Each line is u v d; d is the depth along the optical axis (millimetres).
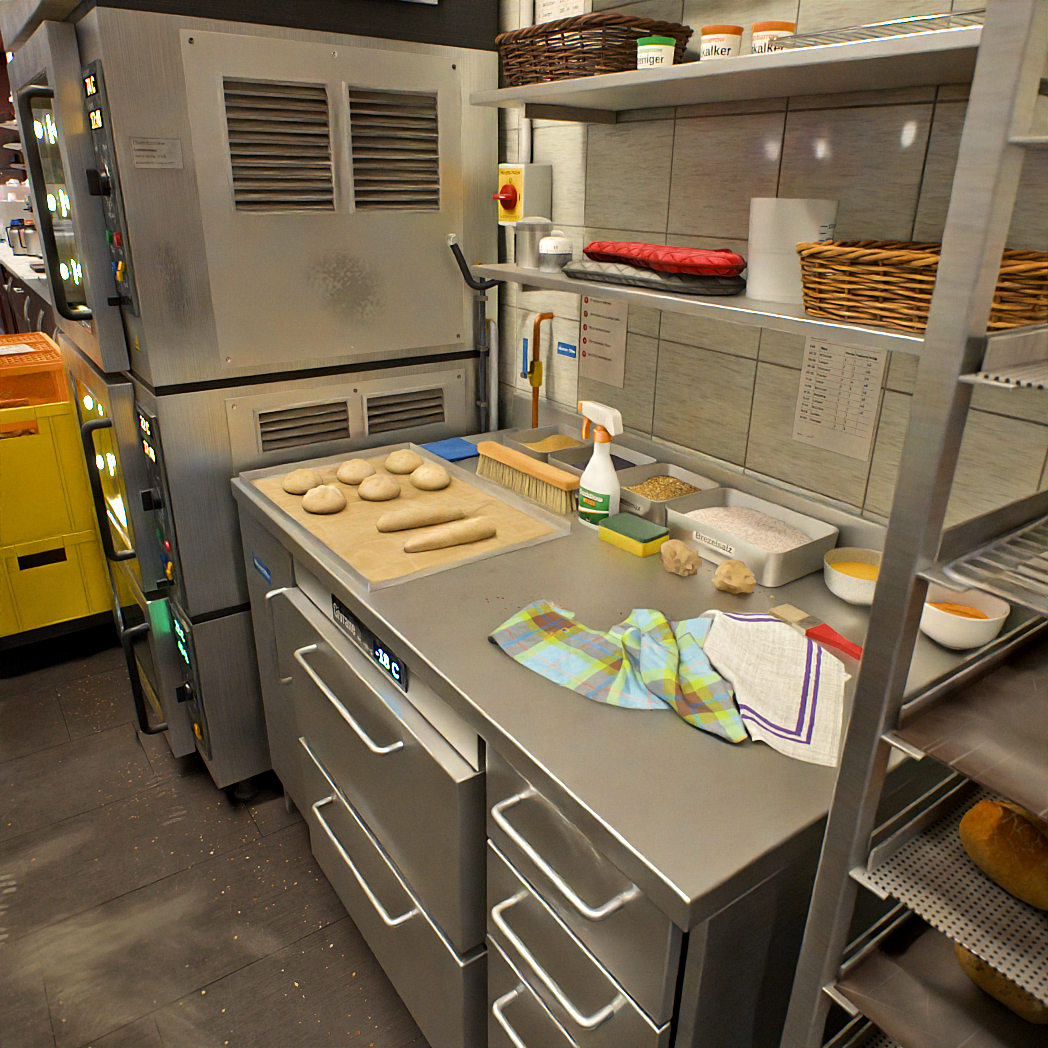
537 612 1167
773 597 1252
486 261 1952
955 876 599
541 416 1983
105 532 1831
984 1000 641
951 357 463
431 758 1082
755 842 781
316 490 1534
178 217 1535
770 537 1363
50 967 1633
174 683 2017
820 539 1303
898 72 987
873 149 1186
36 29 1705
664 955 776
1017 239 1054
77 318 1664
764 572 1271
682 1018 812
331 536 1431
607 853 806
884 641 538
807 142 1270
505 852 1015
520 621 1137
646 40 1208
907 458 498
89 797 2092
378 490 1577
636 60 1293
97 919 1745
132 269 1523
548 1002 1006
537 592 1255
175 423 1653
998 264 450
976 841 601
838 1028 1064
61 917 1747
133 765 2212
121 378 1775
